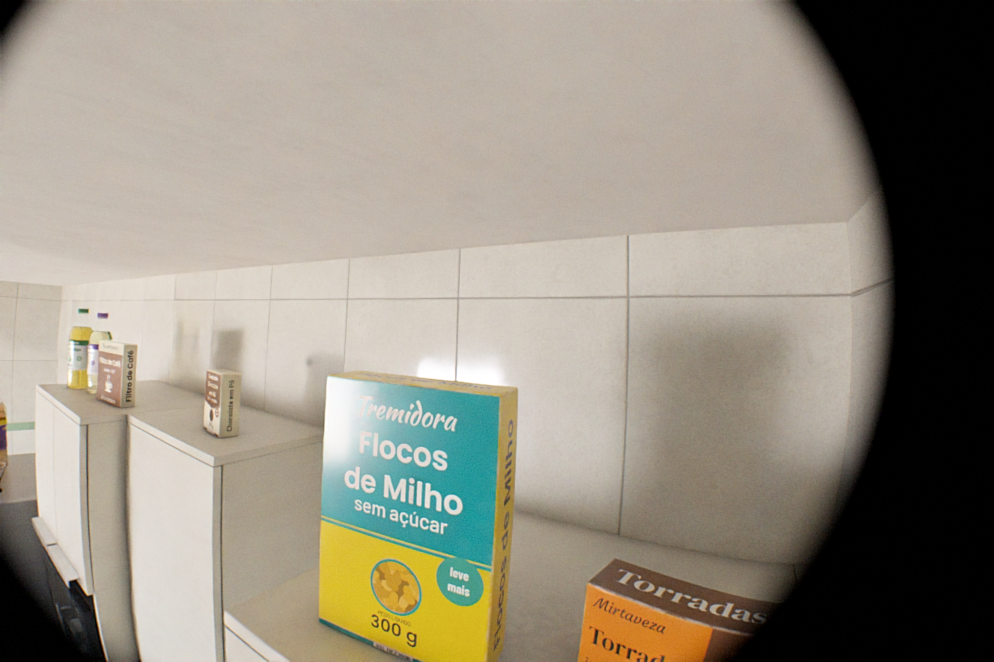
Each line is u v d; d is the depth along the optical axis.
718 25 0.187
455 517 0.345
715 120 0.281
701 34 0.196
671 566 0.510
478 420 0.343
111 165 0.421
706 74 0.229
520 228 0.641
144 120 0.321
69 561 0.963
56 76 0.248
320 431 0.964
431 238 0.740
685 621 0.269
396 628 0.360
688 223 0.557
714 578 0.469
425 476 0.361
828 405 0.471
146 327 1.673
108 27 0.206
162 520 0.846
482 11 0.199
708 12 0.179
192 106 0.301
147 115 0.313
